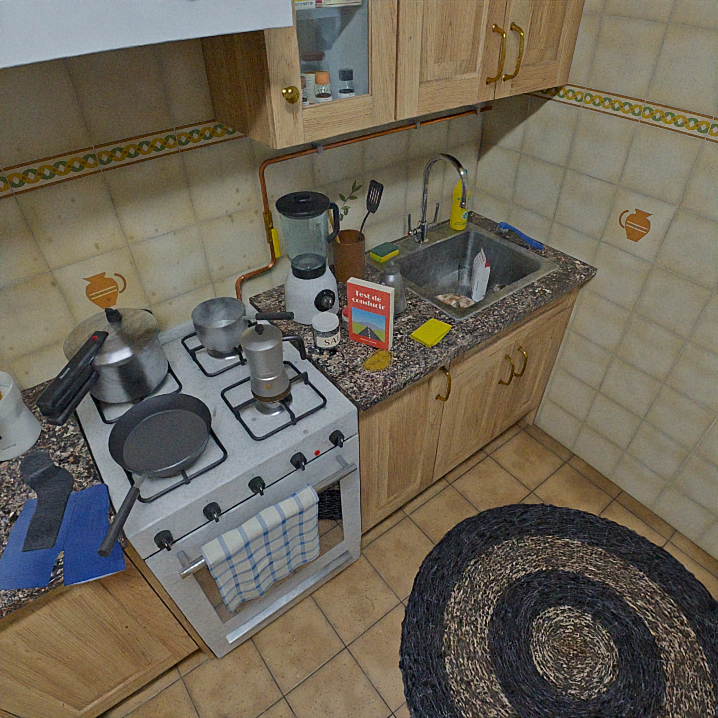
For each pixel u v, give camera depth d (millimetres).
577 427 2085
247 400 1175
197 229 1342
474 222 1972
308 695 1469
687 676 1459
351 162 1544
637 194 1465
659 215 1437
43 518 958
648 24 1234
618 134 1433
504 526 1897
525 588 1706
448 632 1597
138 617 1167
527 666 1511
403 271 1801
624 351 1739
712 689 1425
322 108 1020
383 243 1772
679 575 1716
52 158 1031
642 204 1465
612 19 1301
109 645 1157
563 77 1455
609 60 1358
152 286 1349
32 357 1237
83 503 991
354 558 1738
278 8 736
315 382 1279
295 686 1490
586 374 1926
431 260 1870
